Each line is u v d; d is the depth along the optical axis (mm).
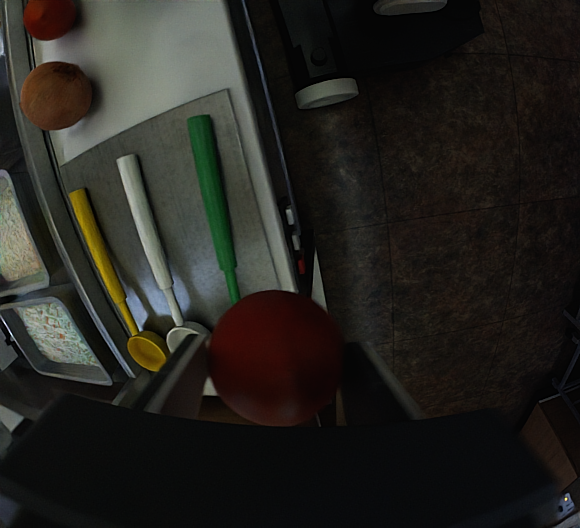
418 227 1000
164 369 74
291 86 846
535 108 710
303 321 84
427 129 841
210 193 224
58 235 262
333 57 621
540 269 979
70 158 251
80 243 299
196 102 212
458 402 1400
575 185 787
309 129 905
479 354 1224
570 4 456
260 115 270
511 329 1135
